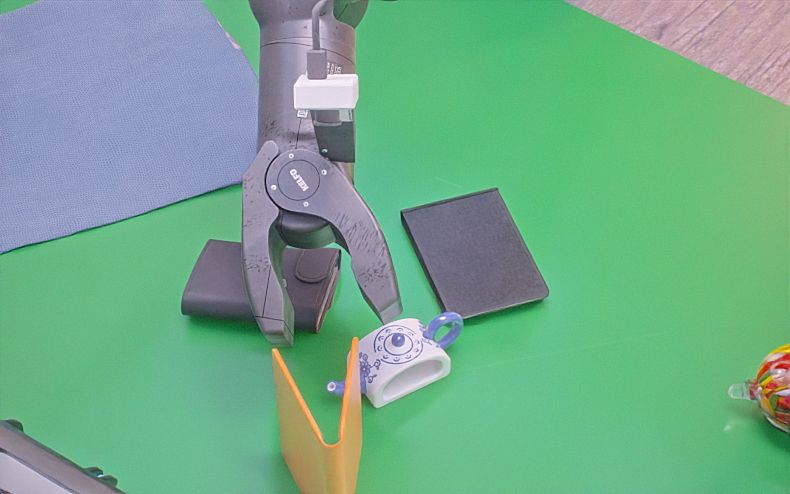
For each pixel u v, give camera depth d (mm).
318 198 1160
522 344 1292
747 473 1213
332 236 1207
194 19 1487
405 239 1363
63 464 919
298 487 1213
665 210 1378
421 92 1472
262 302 1154
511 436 1238
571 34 1516
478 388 1266
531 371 1275
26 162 1421
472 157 1420
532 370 1276
